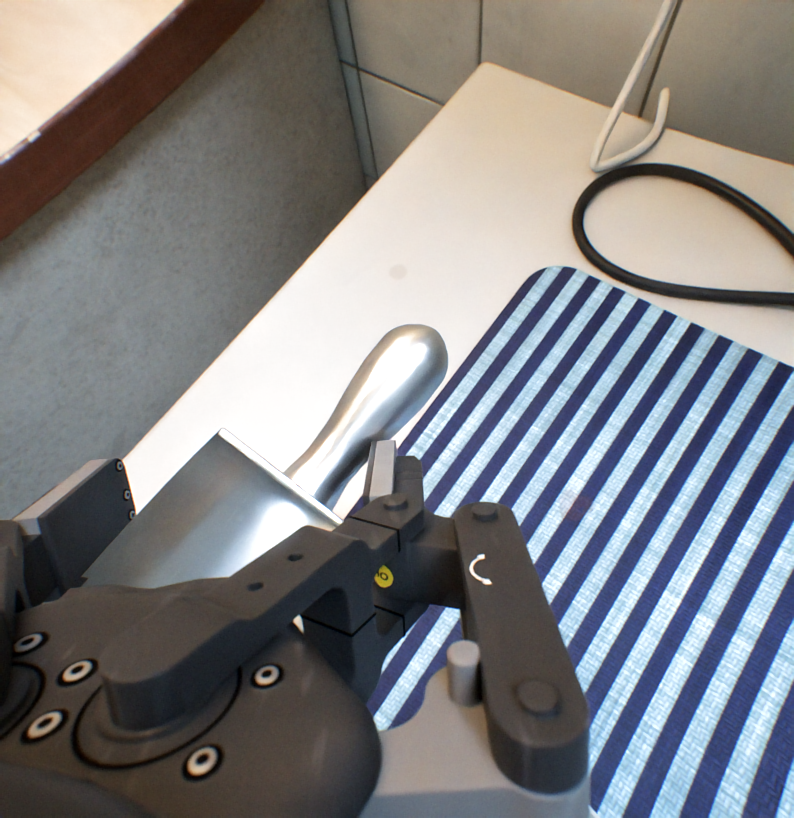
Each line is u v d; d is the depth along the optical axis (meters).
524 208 0.416
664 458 0.333
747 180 0.404
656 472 0.330
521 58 0.510
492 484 0.337
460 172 0.435
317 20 0.589
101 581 0.157
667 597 0.305
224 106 0.549
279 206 0.674
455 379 0.367
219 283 0.659
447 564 0.120
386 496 0.128
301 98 0.620
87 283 0.526
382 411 0.165
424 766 0.077
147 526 0.160
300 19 0.572
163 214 0.553
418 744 0.080
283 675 0.084
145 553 0.164
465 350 0.376
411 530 0.121
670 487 0.326
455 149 0.444
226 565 0.177
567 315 0.376
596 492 0.329
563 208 0.412
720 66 0.429
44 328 0.516
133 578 0.165
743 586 0.303
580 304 0.378
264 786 0.069
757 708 0.283
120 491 0.170
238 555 0.178
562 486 0.333
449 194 0.428
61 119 0.426
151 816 0.052
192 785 0.070
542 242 0.403
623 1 0.434
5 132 0.421
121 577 0.162
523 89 0.460
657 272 0.384
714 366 0.352
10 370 0.511
